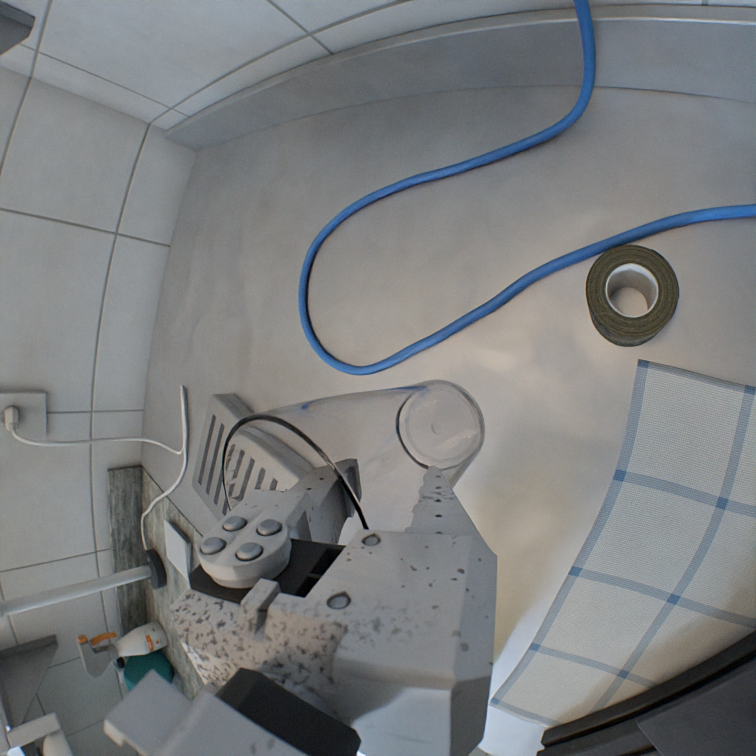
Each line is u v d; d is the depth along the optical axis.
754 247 0.159
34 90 0.300
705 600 0.168
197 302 0.494
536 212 0.244
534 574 0.239
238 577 0.068
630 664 0.190
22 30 0.192
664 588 0.186
